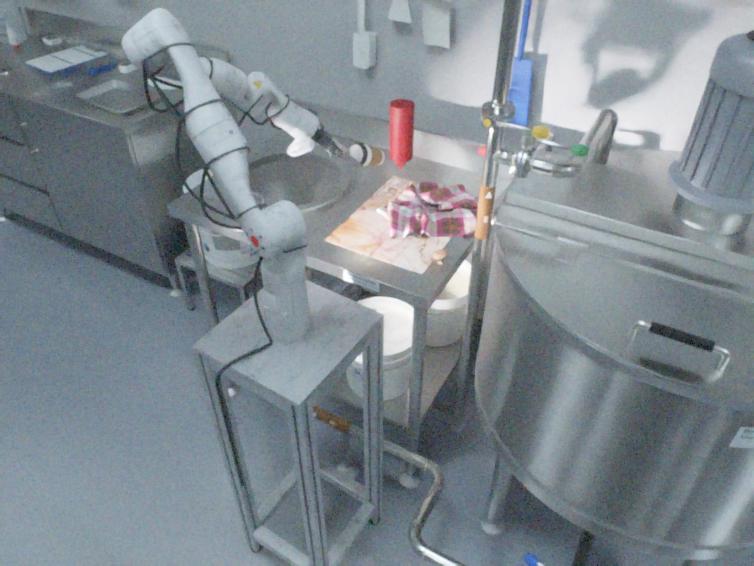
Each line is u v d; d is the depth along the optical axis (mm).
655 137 1978
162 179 2554
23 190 2979
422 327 1647
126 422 2327
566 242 1396
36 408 2378
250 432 2294
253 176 2040
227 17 2572
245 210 1160
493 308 1505
